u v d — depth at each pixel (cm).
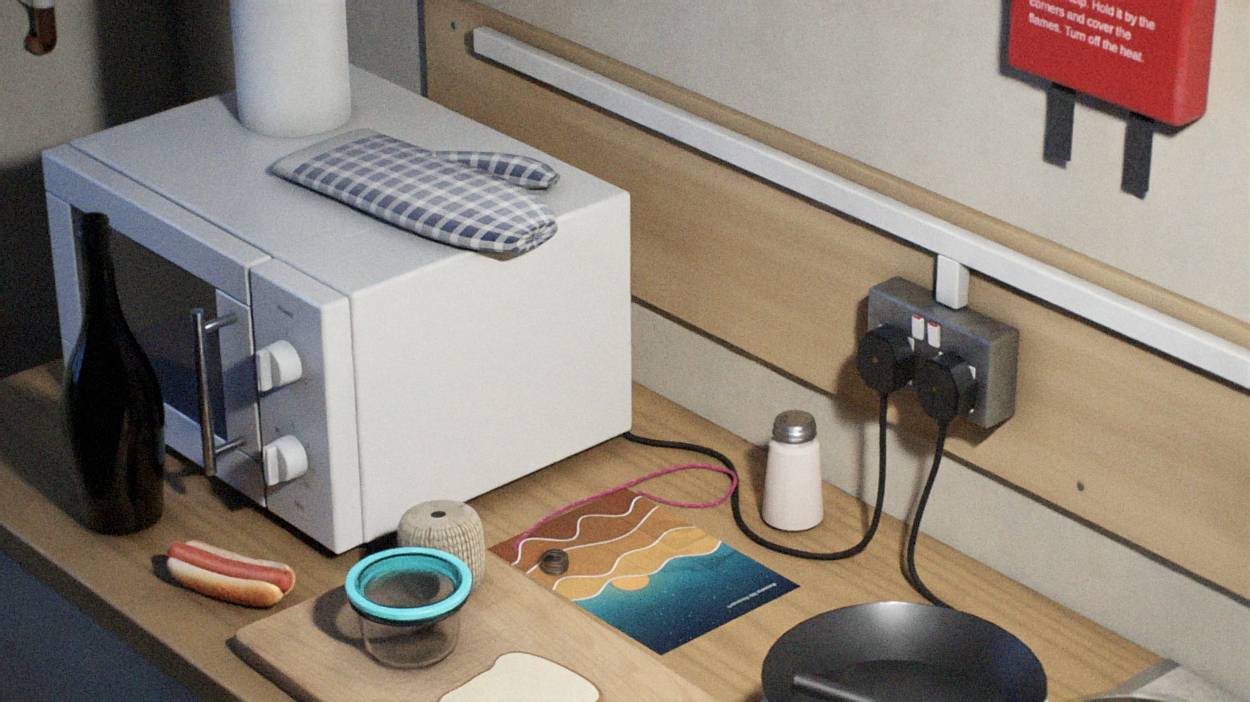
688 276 285.8
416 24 309.4
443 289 263.8
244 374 269.3
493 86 300.2
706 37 274.2
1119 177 240.2
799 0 262.8
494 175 273.2
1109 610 257.6
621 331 281.3
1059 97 239.3
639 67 283.2
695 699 244.8
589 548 270.3
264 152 284.3
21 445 288.7
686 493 279.1
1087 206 244.0
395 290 260.0
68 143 343.1
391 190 269.9
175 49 348.4
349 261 262.7
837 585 264.3
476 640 253.1
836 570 266.6
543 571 266.9
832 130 265.0
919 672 235.9
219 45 341.0
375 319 259.6
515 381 274.1
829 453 280.1
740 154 271.3
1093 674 251.3
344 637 253.7
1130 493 249.1
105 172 281.0
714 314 284.6
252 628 255.1
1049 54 236.1
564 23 290.0
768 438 286.5
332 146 279.7
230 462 276.7
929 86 253.7
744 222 276.6
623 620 259.5
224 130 289.2
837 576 265.7
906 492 273.4
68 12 336.7
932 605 236.6
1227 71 228.1
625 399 285.1
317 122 287.5
